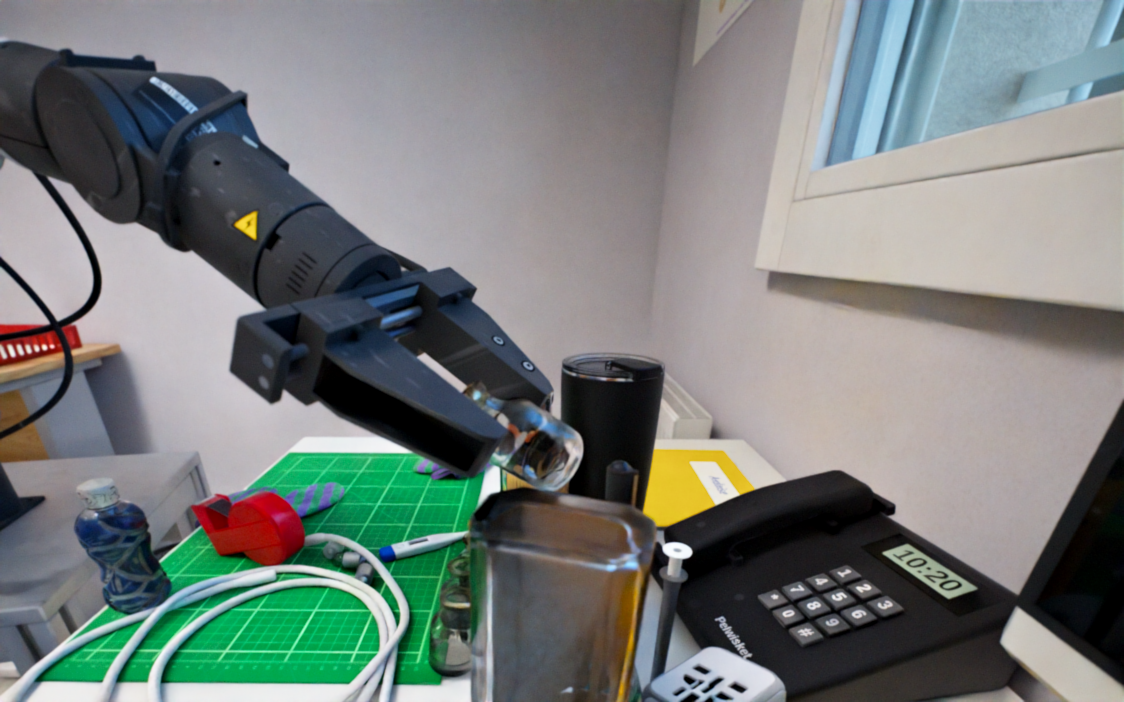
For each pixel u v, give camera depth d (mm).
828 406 625
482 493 650
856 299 573
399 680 368
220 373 1650
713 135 1031
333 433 1739
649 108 1334
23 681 358
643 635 416
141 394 1682
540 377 266
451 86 1316
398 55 1289
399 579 479
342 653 392
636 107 1333
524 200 1429
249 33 1271
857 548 421
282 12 1253
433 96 1325
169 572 487
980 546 413
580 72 1302
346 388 220
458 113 1341
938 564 383
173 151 216
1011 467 387
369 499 628
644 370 391
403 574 486
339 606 443
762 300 807
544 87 1316
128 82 219
